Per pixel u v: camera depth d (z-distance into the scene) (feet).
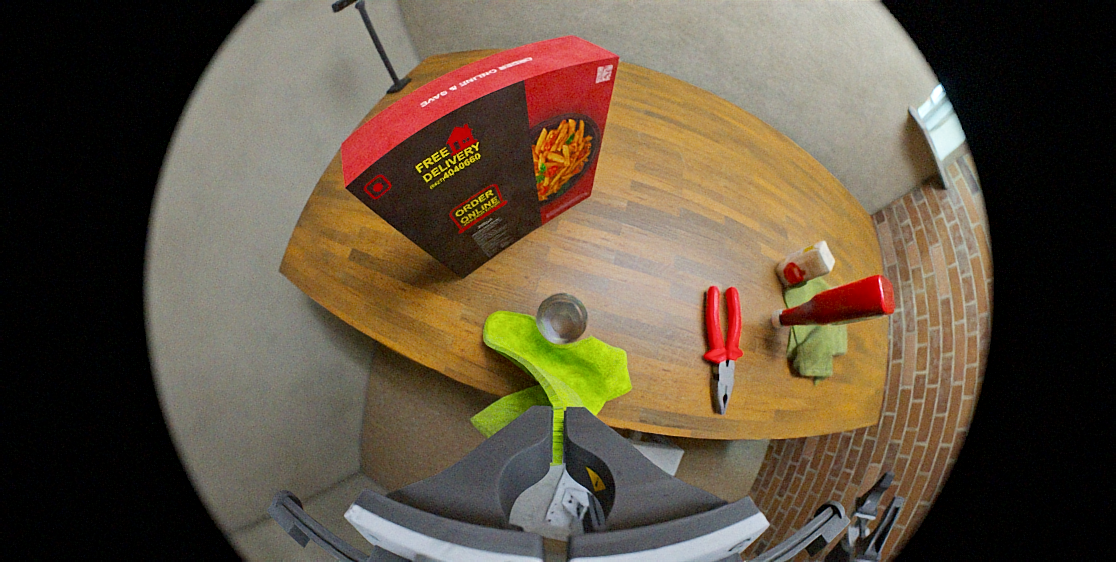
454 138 0.409
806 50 0.726
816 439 2.083
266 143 0.696
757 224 1.120
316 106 1.066
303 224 1.030
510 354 0.598
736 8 0.782
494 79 0.373
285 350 1.469
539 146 0.598
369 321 0.921
